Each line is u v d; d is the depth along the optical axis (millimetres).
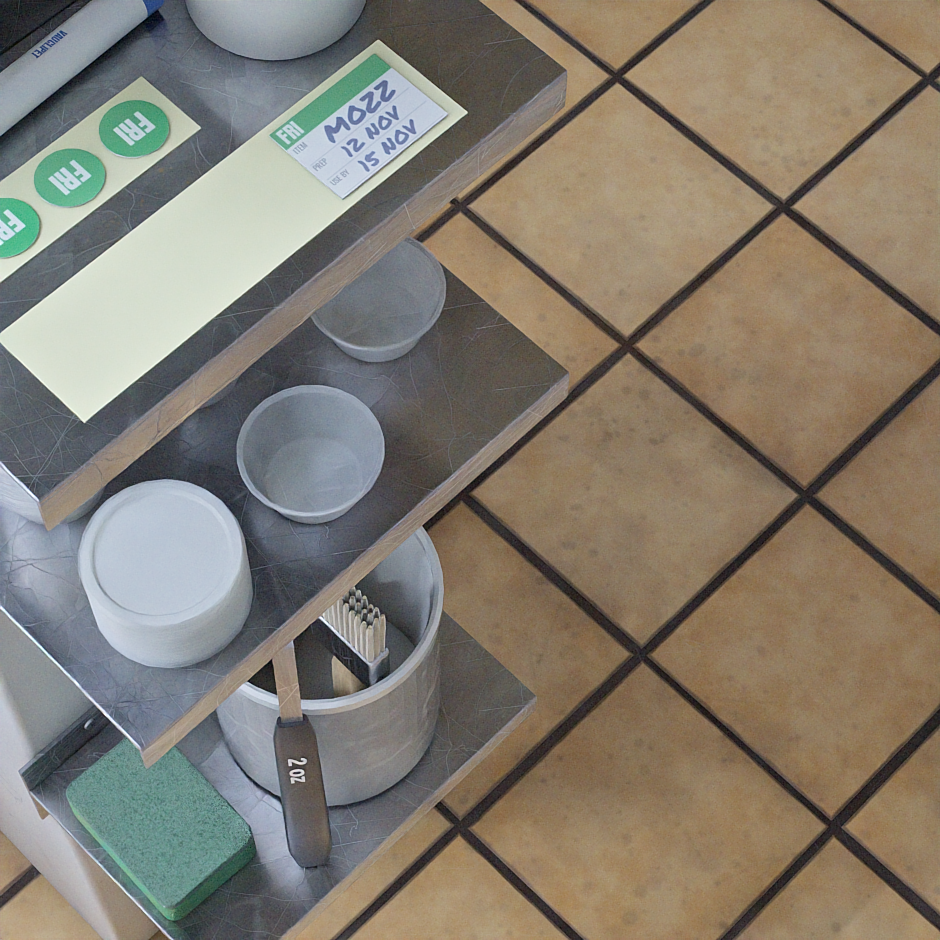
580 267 1939
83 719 1283
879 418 1874
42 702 1231
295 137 799
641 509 1831
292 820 1214
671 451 1856
